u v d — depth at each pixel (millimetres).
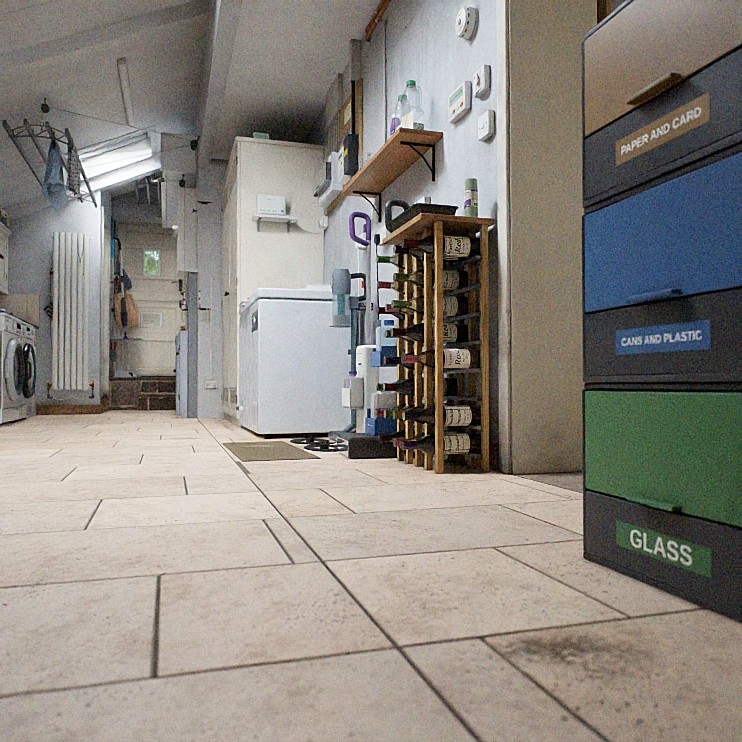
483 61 2497
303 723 610
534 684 690
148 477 2227
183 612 908
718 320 895
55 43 4268
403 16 3353
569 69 2369
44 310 6863
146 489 1971
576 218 2366
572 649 775
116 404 8130
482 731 595
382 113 3676
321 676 708
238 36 4035
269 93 4823
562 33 2363
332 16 3814
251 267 4863
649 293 995
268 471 2371
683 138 957
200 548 1260
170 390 8317
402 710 634
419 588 1012
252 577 1072
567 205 2356
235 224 5008
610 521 1112
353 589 1008
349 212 4329
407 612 906
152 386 8253
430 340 2398
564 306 2346
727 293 881
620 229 1088
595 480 1149
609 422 1114
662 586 995
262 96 4872
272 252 4910
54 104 5109
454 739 582
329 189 4453
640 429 1041
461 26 2564
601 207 1146
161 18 4463
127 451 3091
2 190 6319
